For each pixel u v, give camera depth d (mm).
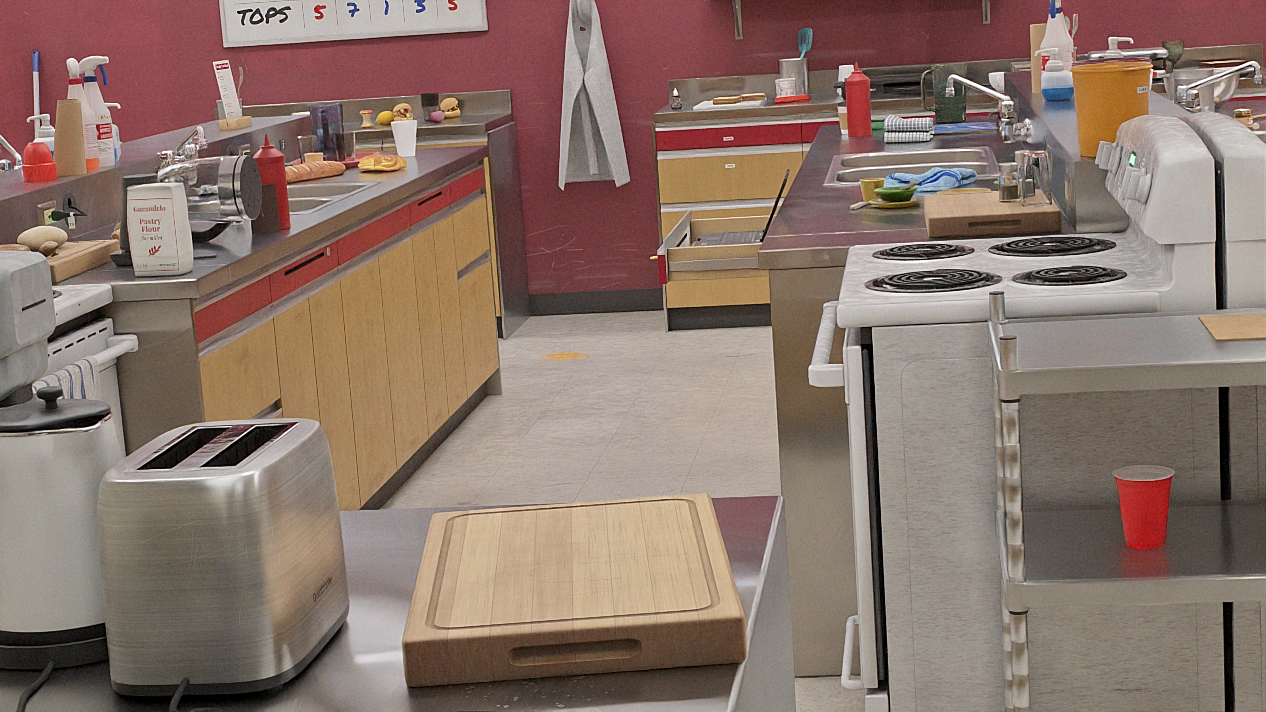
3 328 2163
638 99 9501
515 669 1821
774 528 2260
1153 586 3202
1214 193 3554
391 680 1847
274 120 7612
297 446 1909
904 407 3682
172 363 4636
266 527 1816
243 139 7036
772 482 6326
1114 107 4331
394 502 6398
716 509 2350
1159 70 8718
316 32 9614
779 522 2303
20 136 9883
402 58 9599
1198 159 3548
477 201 7654
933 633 3747
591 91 9361
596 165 9483
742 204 8924
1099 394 3636
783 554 2342
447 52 9569
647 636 1819
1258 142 3597
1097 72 4325
